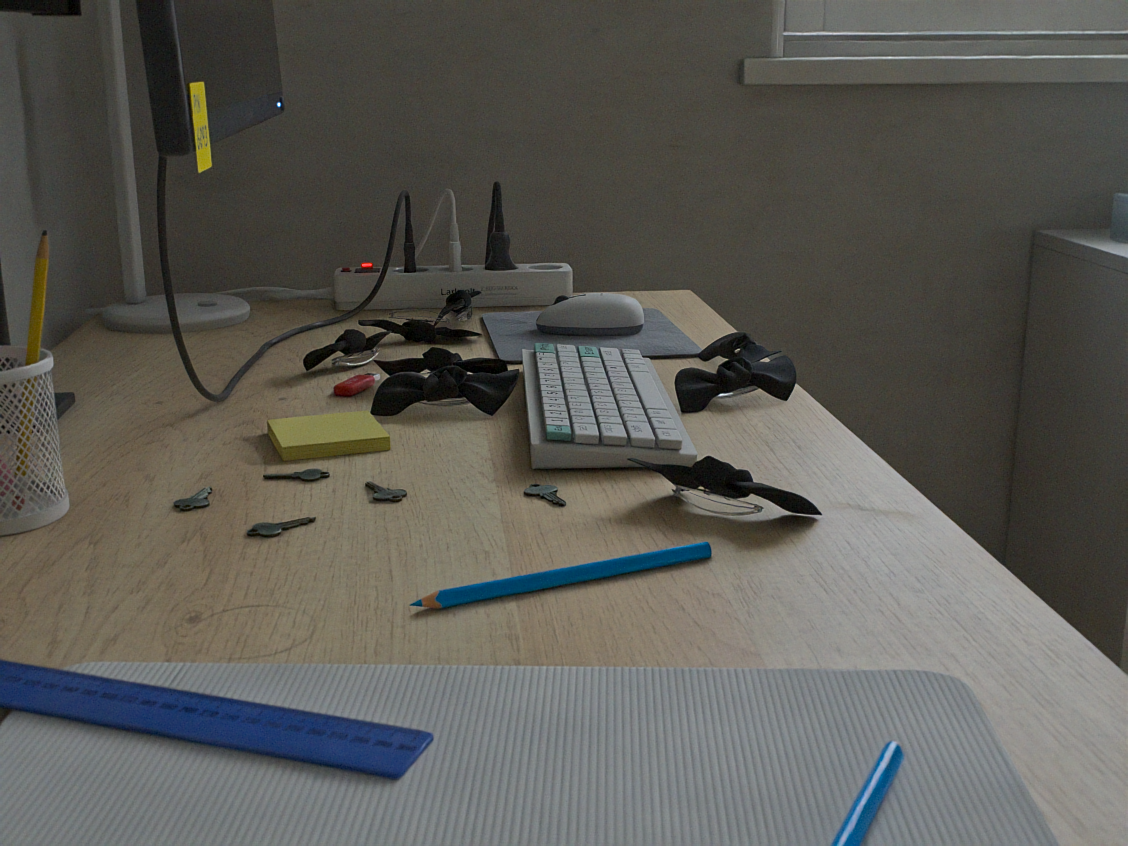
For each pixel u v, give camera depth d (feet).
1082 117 5.966
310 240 5.753
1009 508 6.448
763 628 2.128
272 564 2.406
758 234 5.954
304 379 3.768
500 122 5.704
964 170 5.974
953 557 2.421
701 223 5.913
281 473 2.927
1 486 2.665
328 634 2.115
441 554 2.450
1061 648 2.051
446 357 3.619
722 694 1.878
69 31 4.892
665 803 1.607
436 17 5.561
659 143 5.799
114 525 2.610
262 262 5.757
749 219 5.931
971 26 6.133
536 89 5.683
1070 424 5.761
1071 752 1.748
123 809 1.601
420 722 1.805
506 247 4.802
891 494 2.765
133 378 3.791
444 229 5.801
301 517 2.649
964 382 6.248
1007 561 6.445
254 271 5.764
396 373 3.465
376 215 5.754
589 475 2.901
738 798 1.617
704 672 1.945
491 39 5.608
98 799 1.623
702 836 1.539
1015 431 6.343
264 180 5.665
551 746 1.740
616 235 5.888
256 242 5.732
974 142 5.945
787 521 2.610
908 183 5.963
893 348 6.166
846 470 2.925
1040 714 1.848
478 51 5.616
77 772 1.684
